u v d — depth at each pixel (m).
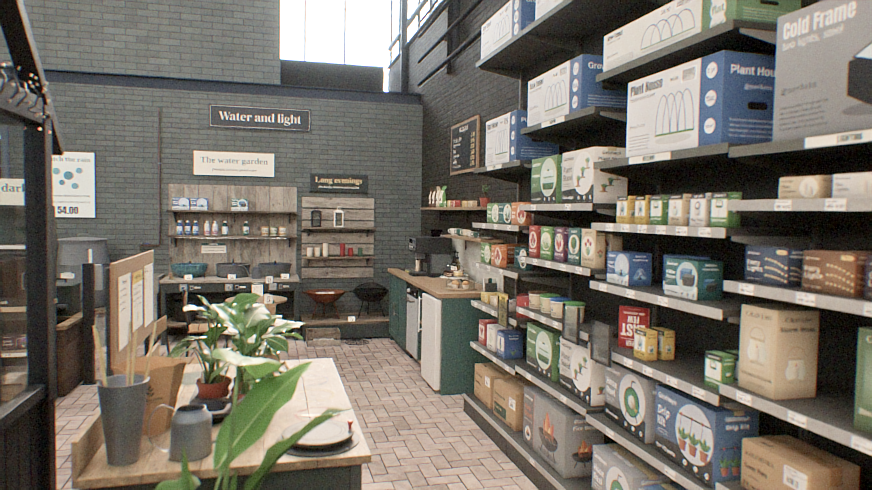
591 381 3.245
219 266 7.640
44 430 2.210
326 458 2.069
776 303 2.223
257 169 8.050
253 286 6.324
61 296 5.658
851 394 2.125
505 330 4.548
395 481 3.714
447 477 3.781
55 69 7.522
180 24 7.892
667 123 2.569
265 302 4.933
